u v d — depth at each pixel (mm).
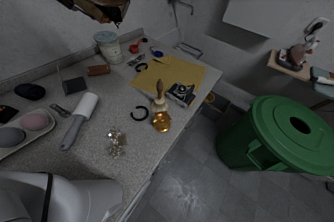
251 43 1061
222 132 1323
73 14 492
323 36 800
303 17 796
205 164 1207
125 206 295
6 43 394
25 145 337
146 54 696
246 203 1054
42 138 365
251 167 905
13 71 440
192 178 1120
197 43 1360
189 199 1024
